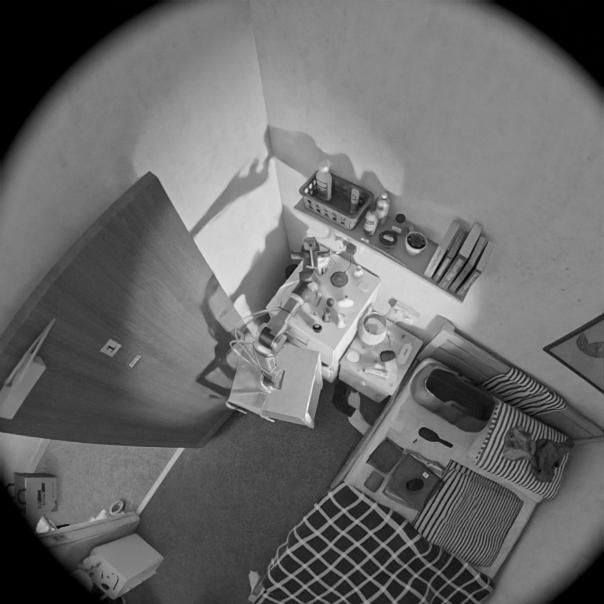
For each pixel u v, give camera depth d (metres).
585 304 1.004
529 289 1.155
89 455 2.323
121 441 1.308
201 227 1.264
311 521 1.699
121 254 0.770
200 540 2.137
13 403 0.616
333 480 2.271
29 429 0.754
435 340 1.840
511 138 0.723
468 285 1.127
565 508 1.507
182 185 1.036
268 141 1.298
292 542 1.661
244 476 2.325
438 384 2.019
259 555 2.113
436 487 1.755
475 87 0.660
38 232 0.635
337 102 0.955
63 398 0.846
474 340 1.731
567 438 1.711
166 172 0.937
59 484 2.208
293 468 2.351
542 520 1.638
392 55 0.705
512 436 1.662
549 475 1.498
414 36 0.621
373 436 2.054
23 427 0.727
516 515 1.706
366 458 1.883
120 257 0.773
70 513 2.124
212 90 0.873
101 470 2.286
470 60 0.602
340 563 1.598
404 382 2.175
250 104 1.061
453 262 1.059
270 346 1.225
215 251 1.445
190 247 0.994
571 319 1.114
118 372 1.040
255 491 2.287
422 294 1.676
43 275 0.711
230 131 1.071
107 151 0.699
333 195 1.359
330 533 1.659
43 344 0.681
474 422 1.726
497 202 0.937
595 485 1.380
